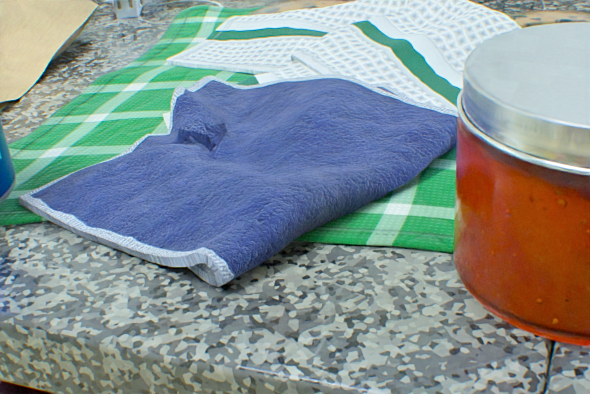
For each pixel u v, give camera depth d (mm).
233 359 270
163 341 280
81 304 302
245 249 301
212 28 589
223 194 326
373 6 533
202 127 384
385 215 342
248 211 313
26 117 467
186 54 534
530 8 591
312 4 582
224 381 270
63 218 348
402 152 363
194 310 294
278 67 491
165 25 608
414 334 275
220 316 290
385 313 286
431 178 369
